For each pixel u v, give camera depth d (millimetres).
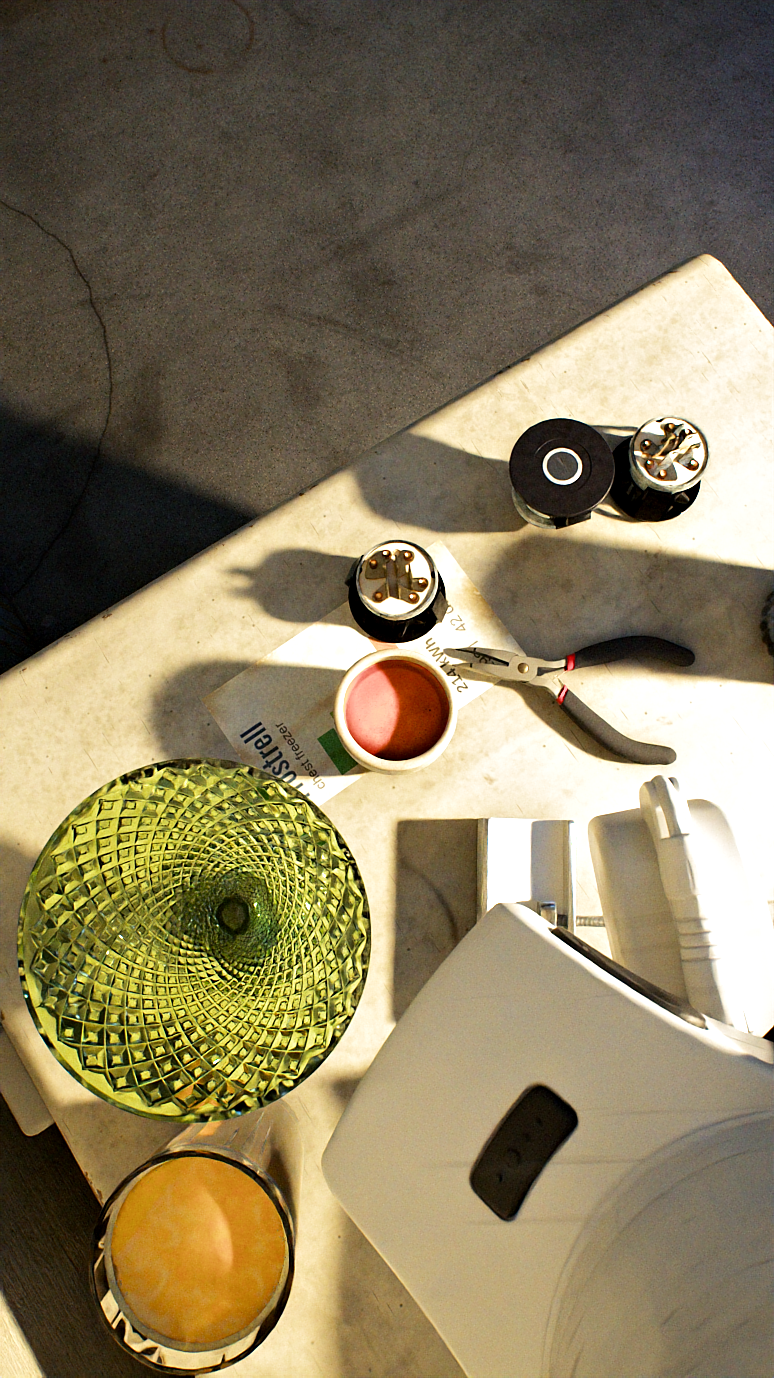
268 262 1463
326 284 1454
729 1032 149
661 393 481
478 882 428
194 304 1451
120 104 1520
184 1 1556
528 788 444
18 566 1374
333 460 1399
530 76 1521
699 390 481
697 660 455
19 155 1505
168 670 457
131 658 458
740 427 477
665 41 1531
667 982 187
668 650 445
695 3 1544
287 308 1447
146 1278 308
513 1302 130
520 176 1486
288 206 1481
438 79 1522
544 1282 129
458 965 154
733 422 478
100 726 452
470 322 1439
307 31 1542
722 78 1516
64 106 1521
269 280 1457
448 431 478
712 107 1506
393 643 458
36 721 453
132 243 1472
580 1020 141
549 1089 140
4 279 1463
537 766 446
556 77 1520
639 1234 111
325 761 447
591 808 442
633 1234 112
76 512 1389
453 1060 147
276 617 461
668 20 1538
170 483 1396
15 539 1382
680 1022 135
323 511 471
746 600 460
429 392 1418
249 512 1386
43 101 1523
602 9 1544
